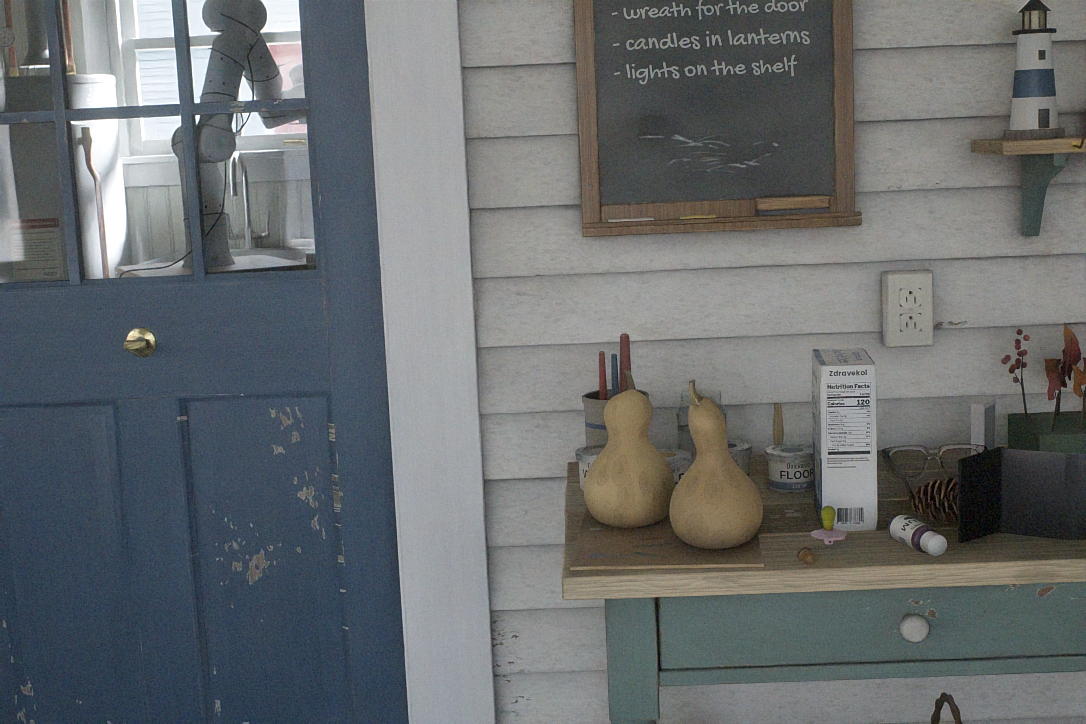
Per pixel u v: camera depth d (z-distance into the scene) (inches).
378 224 92.78
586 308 93.71
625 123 90.95
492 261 93.18
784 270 93.25
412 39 90.45
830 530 73.20
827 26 89.73
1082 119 91.28
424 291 92.91
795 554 71.96
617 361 94.30
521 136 92.34
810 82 90.29
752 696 97.54
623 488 75.96
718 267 92.75
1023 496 73.04
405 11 90.19
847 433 74.61
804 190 91.34
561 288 93.71
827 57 90.02
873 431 74.50
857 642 71.99
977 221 92.23
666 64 90.32
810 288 93.25
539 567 96.57
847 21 89.35
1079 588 71.29
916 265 92.99
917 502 76.35
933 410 94.35
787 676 72.43
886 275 91.38
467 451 94.48
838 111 90.22
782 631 71.99
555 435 95.13
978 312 92.96
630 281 93.56
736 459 85.15
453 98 90.96
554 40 90.99
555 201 92.36
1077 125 91.31
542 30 91.00
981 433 88.04
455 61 90.60
